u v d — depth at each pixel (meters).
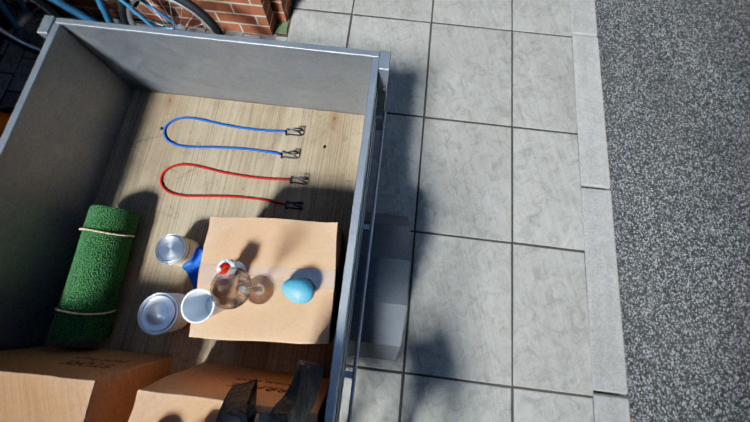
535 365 1.381
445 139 1.658
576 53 1.802
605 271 1.488
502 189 1.589
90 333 0.909
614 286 1.470
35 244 0.932
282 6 1.741
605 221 1.550
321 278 0.796
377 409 1.333
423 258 1.497
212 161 1.153
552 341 1.407
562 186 1.596
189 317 0.692
